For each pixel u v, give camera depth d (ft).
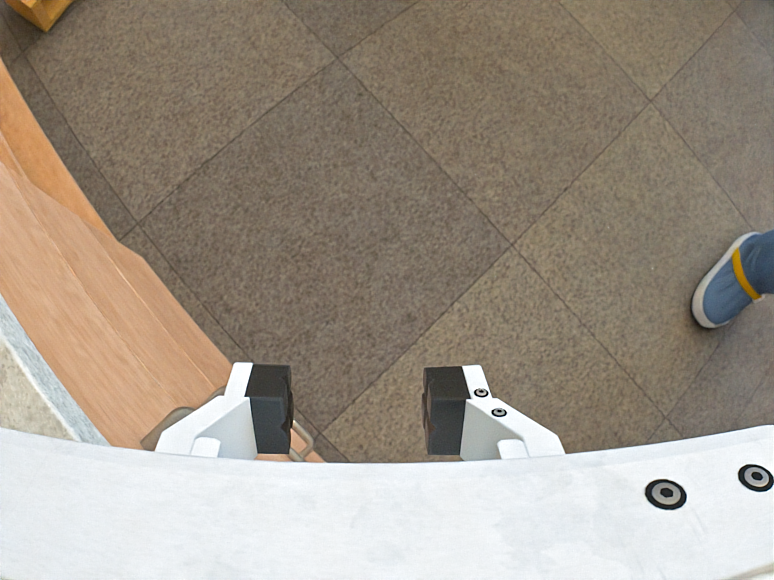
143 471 0.287
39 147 2.760
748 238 4.059
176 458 0.306
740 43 4.671
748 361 4.051
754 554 0.256
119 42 3.330
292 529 0.269
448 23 3.933
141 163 3.245
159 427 0.872
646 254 3.975
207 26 3.504
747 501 0.296
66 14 3.255
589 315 3.780
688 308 3.987
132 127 3.266
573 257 3.827
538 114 3.965
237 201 3.361
